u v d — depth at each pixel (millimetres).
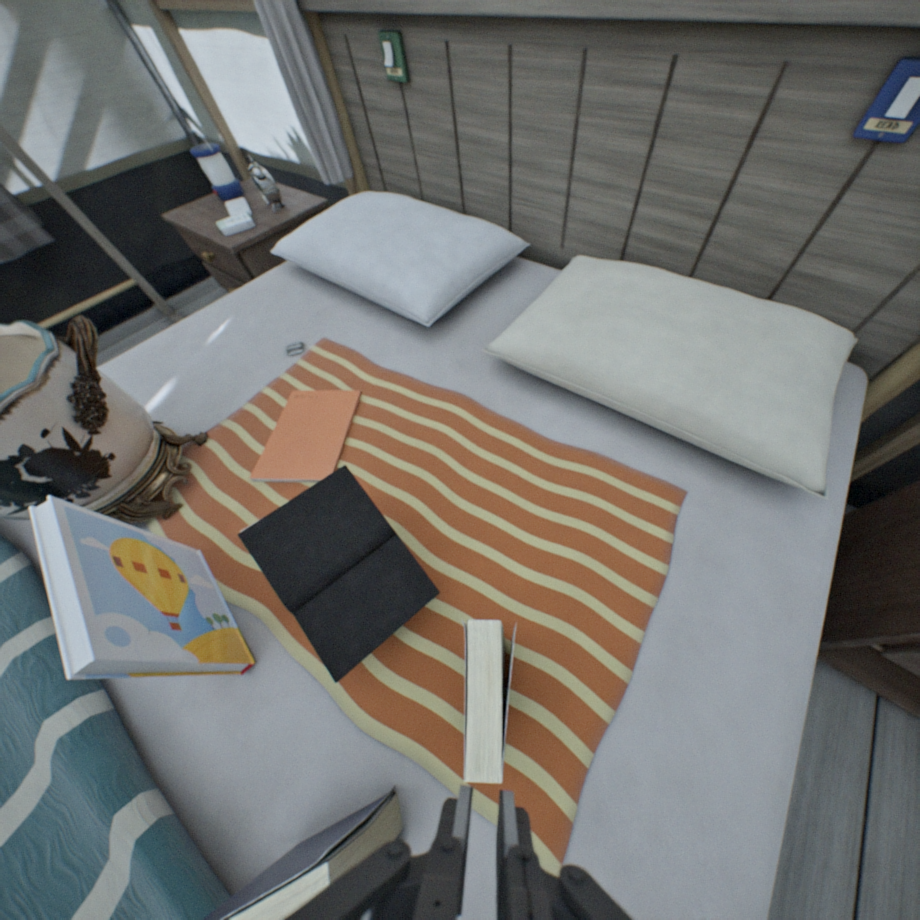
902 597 660
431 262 791
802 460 498
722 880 344
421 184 1062
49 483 461
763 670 436
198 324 898
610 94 664
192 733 430
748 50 536
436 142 938
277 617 496
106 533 406
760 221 666
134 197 1720
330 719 431
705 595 487
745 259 722
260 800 393
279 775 404
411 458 635
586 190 806
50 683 433
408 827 375
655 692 429
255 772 407
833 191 586
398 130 979
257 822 383
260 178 1169
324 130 1012
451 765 399
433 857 123
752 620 467
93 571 351
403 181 1093
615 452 622
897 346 678
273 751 416
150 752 422
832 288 674
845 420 637
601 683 434
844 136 540
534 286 917
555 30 646
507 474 606
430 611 491
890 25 436
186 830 383
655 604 481
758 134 590
